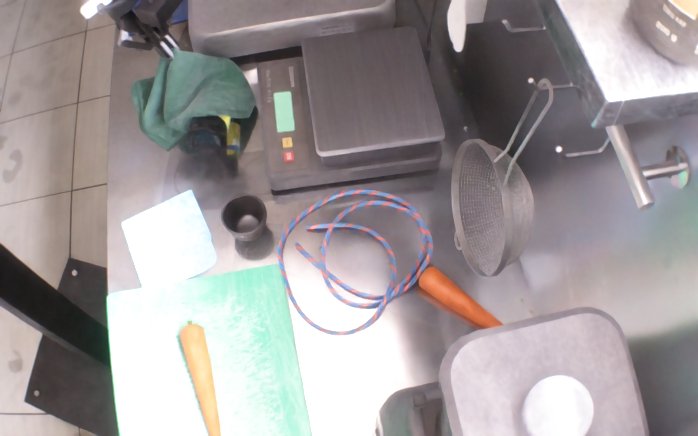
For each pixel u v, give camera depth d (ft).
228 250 3.263
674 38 0.998
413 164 3.355
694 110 1.094
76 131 7.033
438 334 3.044
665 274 1.744
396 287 3.111
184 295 3.098
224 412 2.824
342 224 3.279
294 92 3.542
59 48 7.690
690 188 1.540
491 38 3.027
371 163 3.324
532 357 1.445
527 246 3.056
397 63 3.409
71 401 5.512
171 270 3.195
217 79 3.510
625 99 1.016
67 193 6.641
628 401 1.380
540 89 1.845
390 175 3.458
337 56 3.437
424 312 3.097
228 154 3.534
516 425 1.370
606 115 1.054
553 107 2.436
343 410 2.877
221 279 3.137
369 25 3.750
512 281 3.164
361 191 3.389
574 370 1.426
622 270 2.048
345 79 3.360
